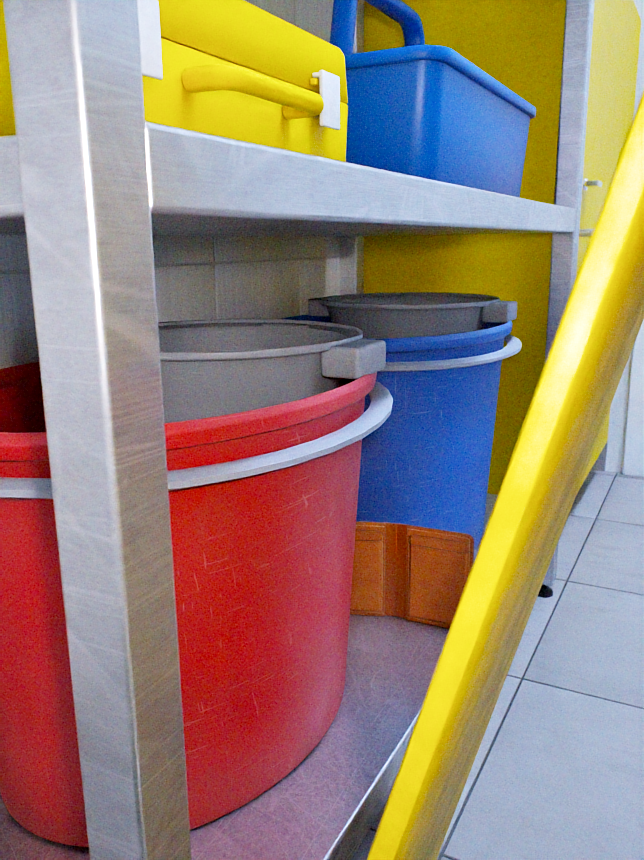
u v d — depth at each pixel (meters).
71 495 0.260
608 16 1.107
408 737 0.567
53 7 0.219
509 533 0.230
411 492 0.789
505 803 0.702
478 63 1.044
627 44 1.313
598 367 0.266
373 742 0.557
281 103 0.419
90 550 0.262
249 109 0.437
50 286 0.244
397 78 0.611
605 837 0.661
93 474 0.253
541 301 1.074
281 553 0.465
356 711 0.594
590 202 1.128
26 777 0.455
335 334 0.633
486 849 0.649
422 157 0.623
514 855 0.643
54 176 0.233
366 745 0.553
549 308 1.014
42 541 0.396
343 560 0.546
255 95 0.396
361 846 0.654
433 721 0.251
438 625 0.723
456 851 0.648
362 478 0.775
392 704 0.602
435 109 0.614
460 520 0.847
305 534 0.481
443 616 0.716
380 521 0.791
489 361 0.776
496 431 1.146
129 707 0.271
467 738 0.377
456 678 0.245
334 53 0.522
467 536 0.691
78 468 0.256
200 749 0.460
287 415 0.431
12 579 0.406
